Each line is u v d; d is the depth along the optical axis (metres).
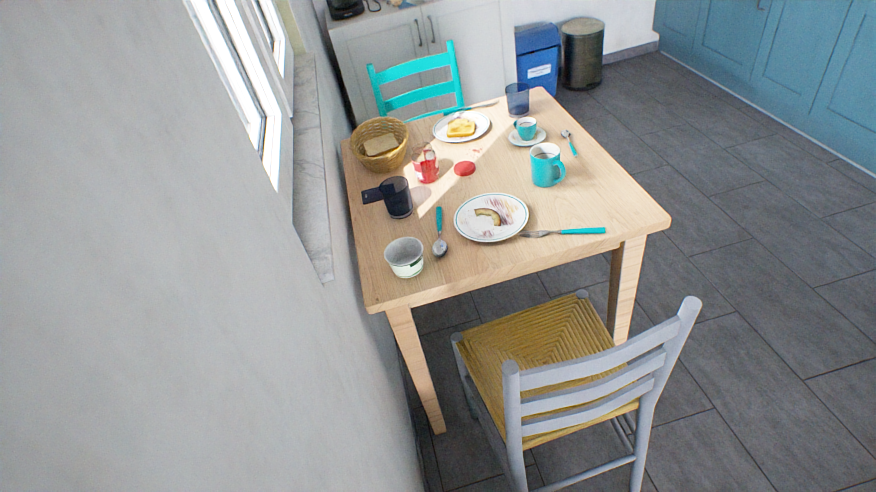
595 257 2.072
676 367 1.640
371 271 1.168
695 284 1.878
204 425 0.309
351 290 1.102
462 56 2.731
